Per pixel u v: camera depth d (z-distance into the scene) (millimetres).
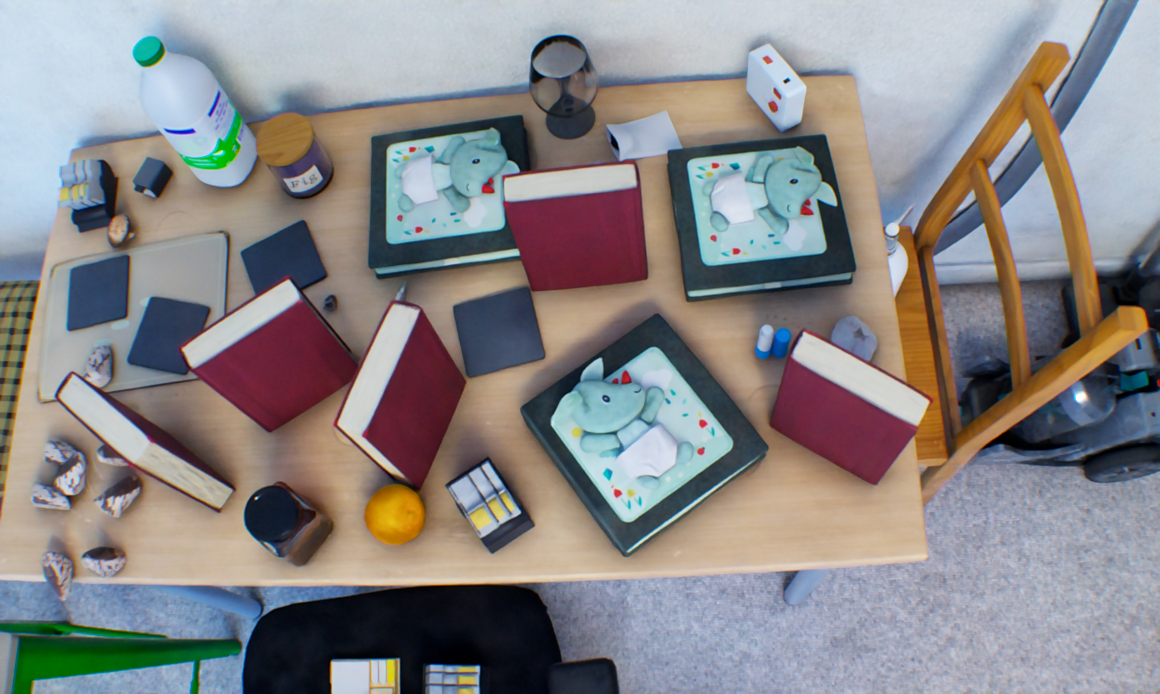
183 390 1245
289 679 1374
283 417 1198
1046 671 1704
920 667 1734
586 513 1141
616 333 1219
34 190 1560
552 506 1148
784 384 1018
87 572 1165
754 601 1809
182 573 1155
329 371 1174
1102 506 1804
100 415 1000
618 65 1345
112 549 1154
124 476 1208
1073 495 1818
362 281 1277
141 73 1294
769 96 1270
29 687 1262
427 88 1379
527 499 1153
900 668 1737
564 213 1068
